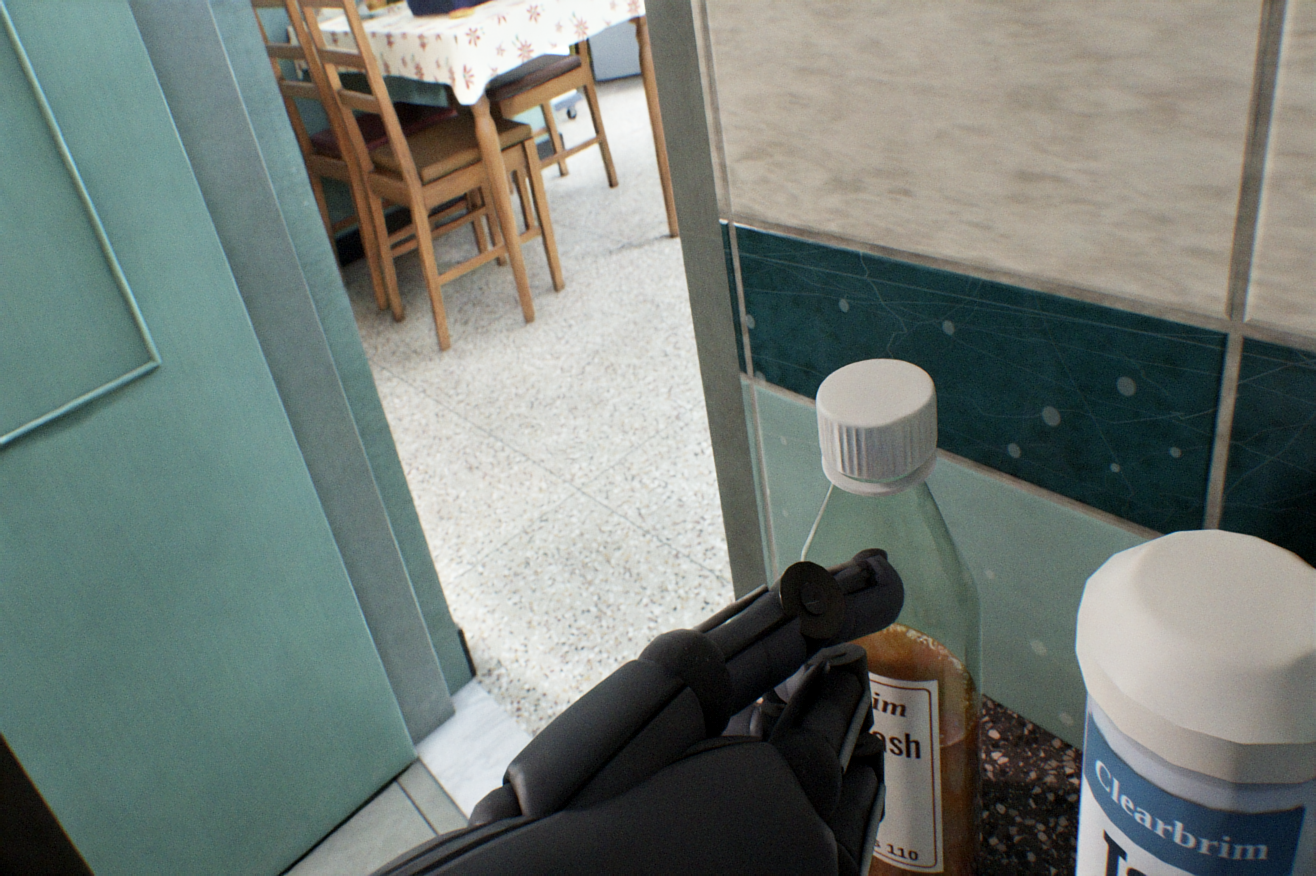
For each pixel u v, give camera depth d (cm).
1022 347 31.5
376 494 141.9
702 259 44.0
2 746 10.3
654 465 210.4
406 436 244.9
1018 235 29.9
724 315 44.4
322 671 138.9
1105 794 23.5
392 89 357.7
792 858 14.3
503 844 13.1
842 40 32.1
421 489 222.8
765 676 16.7
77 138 102.6
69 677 114.9
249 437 123.2
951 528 37.5
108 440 111.7
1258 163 23.8
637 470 210.2
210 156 115.4
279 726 136.1
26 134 99.4
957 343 33.5
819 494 43.2
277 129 123.5
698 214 42.9
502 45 248.6
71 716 116.1
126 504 114.7
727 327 44.6
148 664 121.1
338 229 338.2
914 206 32.5
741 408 46.4
